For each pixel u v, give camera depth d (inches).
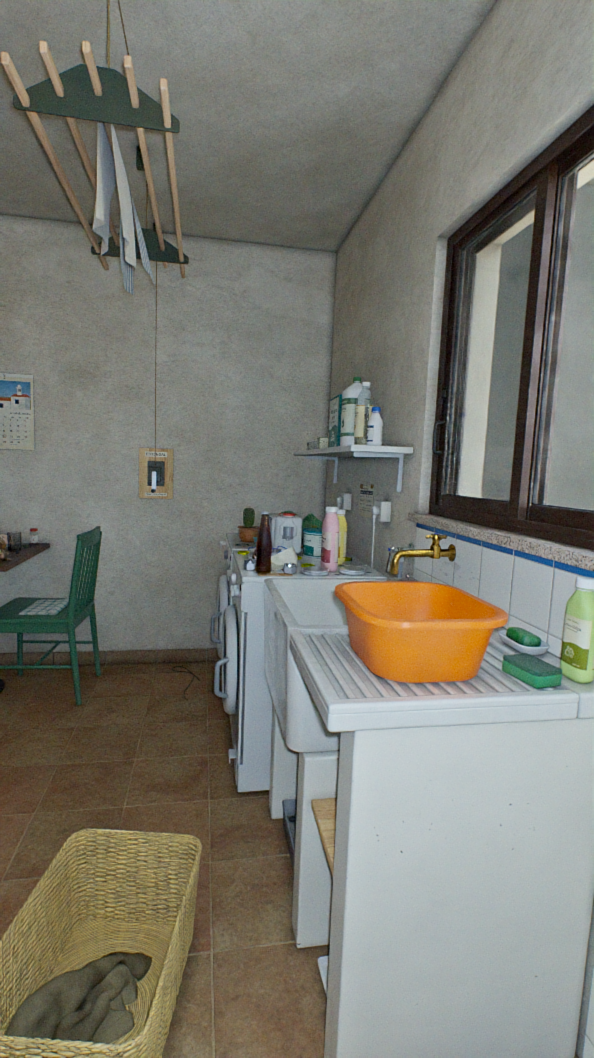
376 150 82.87
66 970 49.44
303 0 56.77
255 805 75.01
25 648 121.63
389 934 36.88
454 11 57.40
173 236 116.19
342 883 36.82
